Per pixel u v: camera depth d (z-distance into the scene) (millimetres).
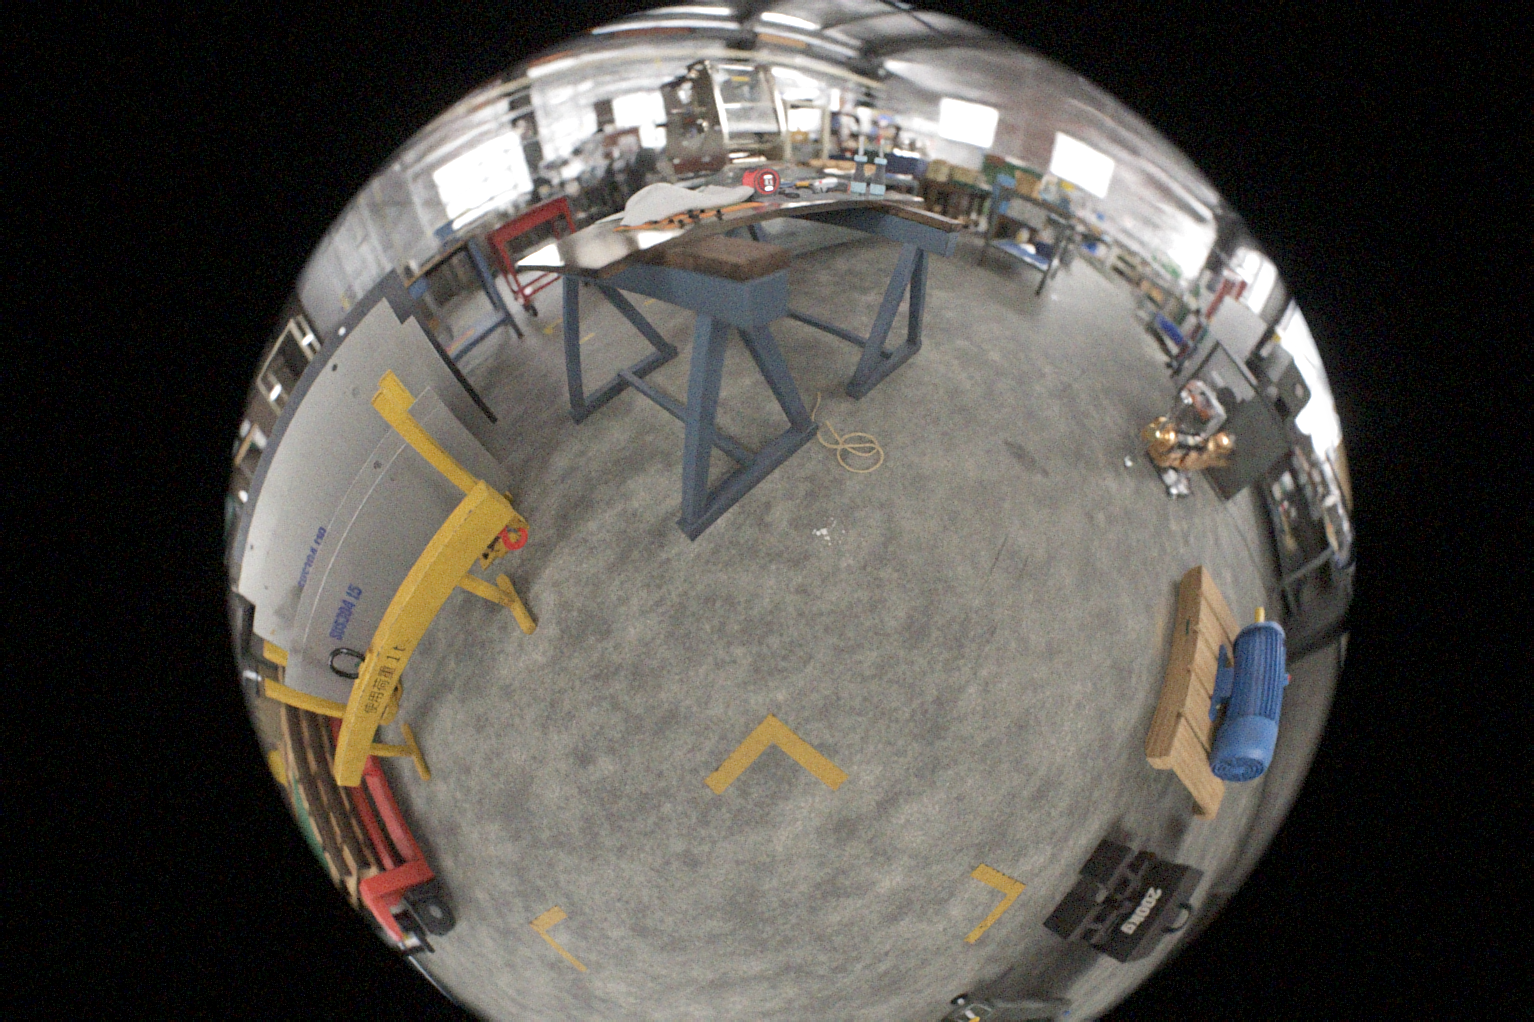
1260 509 999
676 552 836
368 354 309
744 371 1123
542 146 1713
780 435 922
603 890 469
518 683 684
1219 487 988
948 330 1296
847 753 645
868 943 422
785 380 691
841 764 635
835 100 2304
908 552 833
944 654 728
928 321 1321
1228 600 711
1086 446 1020
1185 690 506
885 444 976
